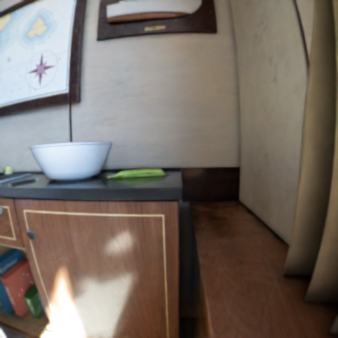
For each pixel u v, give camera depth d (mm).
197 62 738
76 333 557
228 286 298
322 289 209
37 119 810
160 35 728
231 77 739
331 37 183
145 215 468
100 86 774
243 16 567
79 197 460
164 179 566
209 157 793
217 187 819
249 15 515
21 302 717
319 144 245
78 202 475
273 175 489
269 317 217
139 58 748
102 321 535
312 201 262
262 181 564
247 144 690
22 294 739
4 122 822
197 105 765
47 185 505
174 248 477
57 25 719
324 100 225
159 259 485
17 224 500
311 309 211
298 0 259
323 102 227
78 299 526
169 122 782
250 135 654
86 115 796
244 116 704
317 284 213
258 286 288
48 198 467
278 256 371
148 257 485
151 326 525
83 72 768
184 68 745
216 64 735
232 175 808
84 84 776
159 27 706
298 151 366
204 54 731
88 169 590
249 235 487
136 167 816
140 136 797
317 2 165
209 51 728
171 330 523
